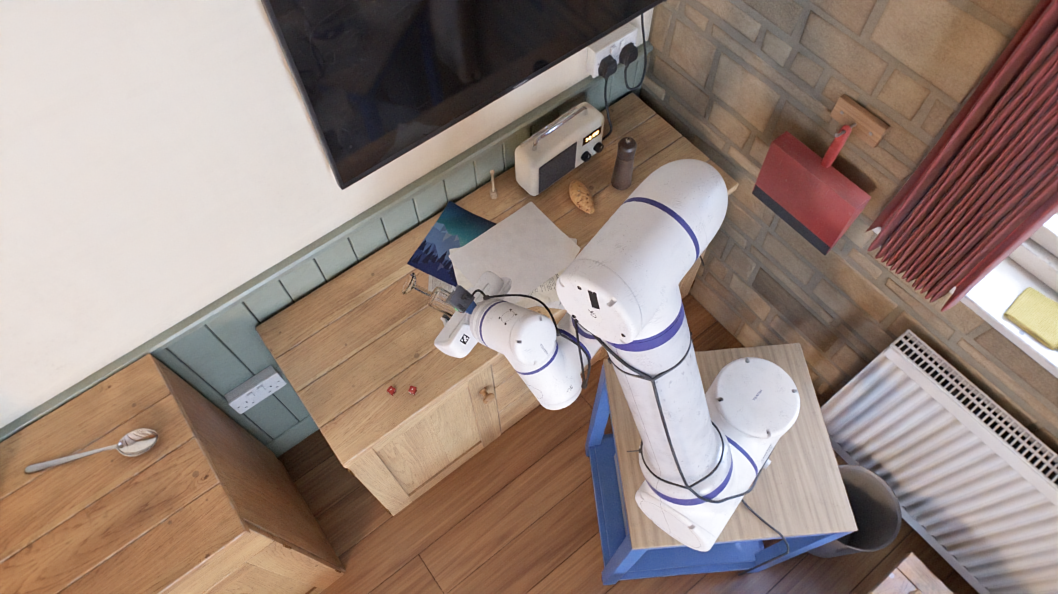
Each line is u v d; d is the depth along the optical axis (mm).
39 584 1310
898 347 1669
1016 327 1476
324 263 1733
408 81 1371
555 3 1481
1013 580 1796
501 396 1964
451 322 1481
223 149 1300
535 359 1307
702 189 868
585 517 2201
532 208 1870
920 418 1737
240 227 1472
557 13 1509
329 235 1665
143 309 1466
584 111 1807
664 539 1447
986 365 1604
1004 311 1494
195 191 1329
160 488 1389
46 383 1445
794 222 1738
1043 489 1531
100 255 1298
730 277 2285
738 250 2156
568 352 1380
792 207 1708
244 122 1286
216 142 1279
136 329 1496
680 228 846
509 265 1784
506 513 2214
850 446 2064
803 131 1659
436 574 2133
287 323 1725
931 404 1672
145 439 1435
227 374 1813
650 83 2043
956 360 1671
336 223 1662
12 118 1025
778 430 1264
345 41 1207
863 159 1562
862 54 1411
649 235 834
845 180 1558
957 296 1425
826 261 1851
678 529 1259
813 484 1492
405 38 1288
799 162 1589
